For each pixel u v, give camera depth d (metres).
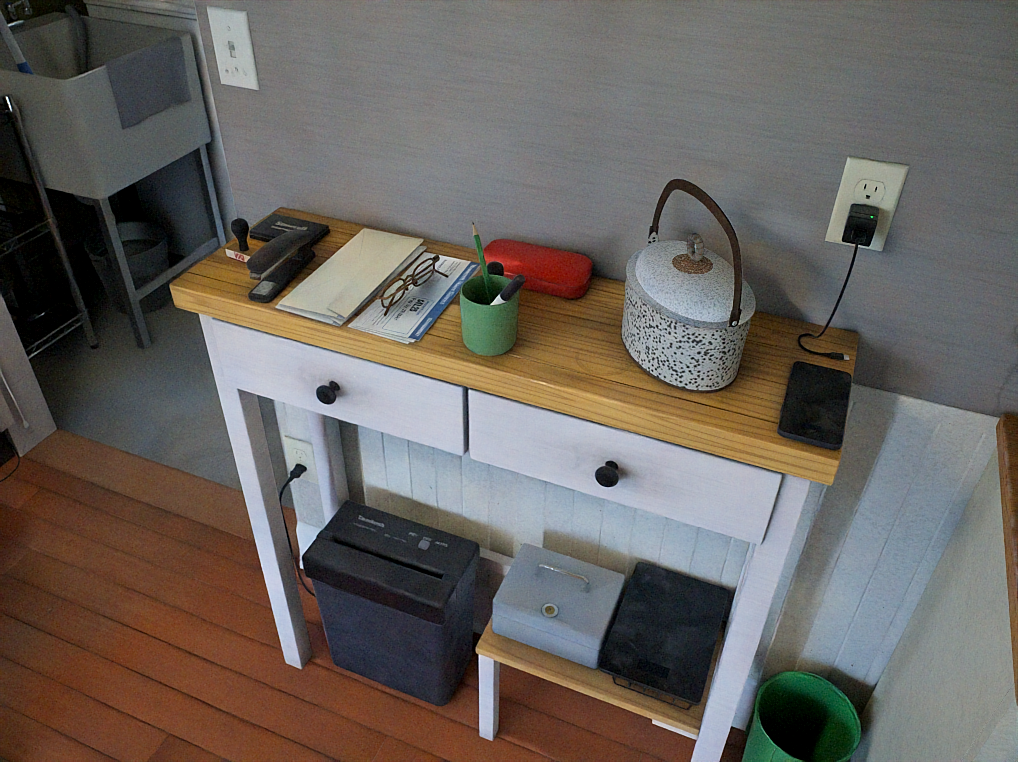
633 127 1.100
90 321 2.814
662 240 1.176
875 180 1.015
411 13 1.130
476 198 1.255
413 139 1.240
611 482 1.059
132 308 2.596
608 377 1.049
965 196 0.991
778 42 0.975
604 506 1.526
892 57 0.939
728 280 0.999
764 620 1.155
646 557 1.555
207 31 1.273
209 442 2.348
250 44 1.252
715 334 0.972
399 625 1.585
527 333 1.122
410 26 1.141
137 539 2.065
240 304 1.171
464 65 1.142
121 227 2.870
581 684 1.434
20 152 2.358
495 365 1.065
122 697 1.729
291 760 1.629
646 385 1.037
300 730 1.678
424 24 1.131
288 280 1.207
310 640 1.844
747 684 1.634
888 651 1.453
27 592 1.934
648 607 1.465
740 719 1.693
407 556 1.580
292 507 2.157
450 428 1.162
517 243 1.231
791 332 1.135
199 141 2.643
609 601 1.465
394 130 1.244
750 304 1.006
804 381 1.034
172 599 1.924
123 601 1.918
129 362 2.637
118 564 2.002
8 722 1.682
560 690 1.758
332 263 1.241
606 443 1.065
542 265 1.181
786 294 1.150
